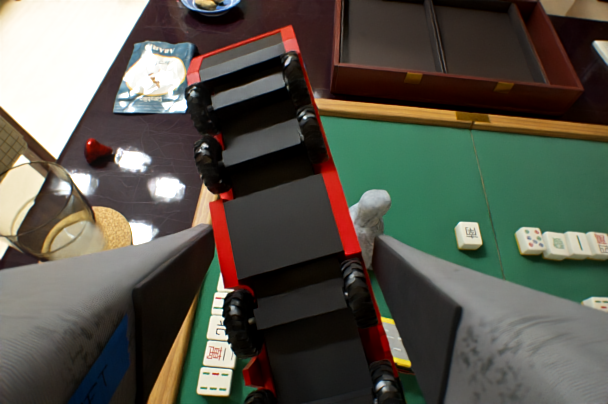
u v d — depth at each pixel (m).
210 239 0.099
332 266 0.093
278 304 0.086
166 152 0.452
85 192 0.417
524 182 0.440
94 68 1.365
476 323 0.051
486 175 0.443
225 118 0.110
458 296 0.058
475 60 0.532
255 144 0.099
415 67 0.516
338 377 0.085
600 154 0.470
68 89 1.302
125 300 0.051
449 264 0.075
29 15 1.521
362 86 0.506
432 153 0.457
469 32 0.568
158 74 0.501
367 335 0.106
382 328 0.089
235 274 0.092
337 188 0.093
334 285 0.091
